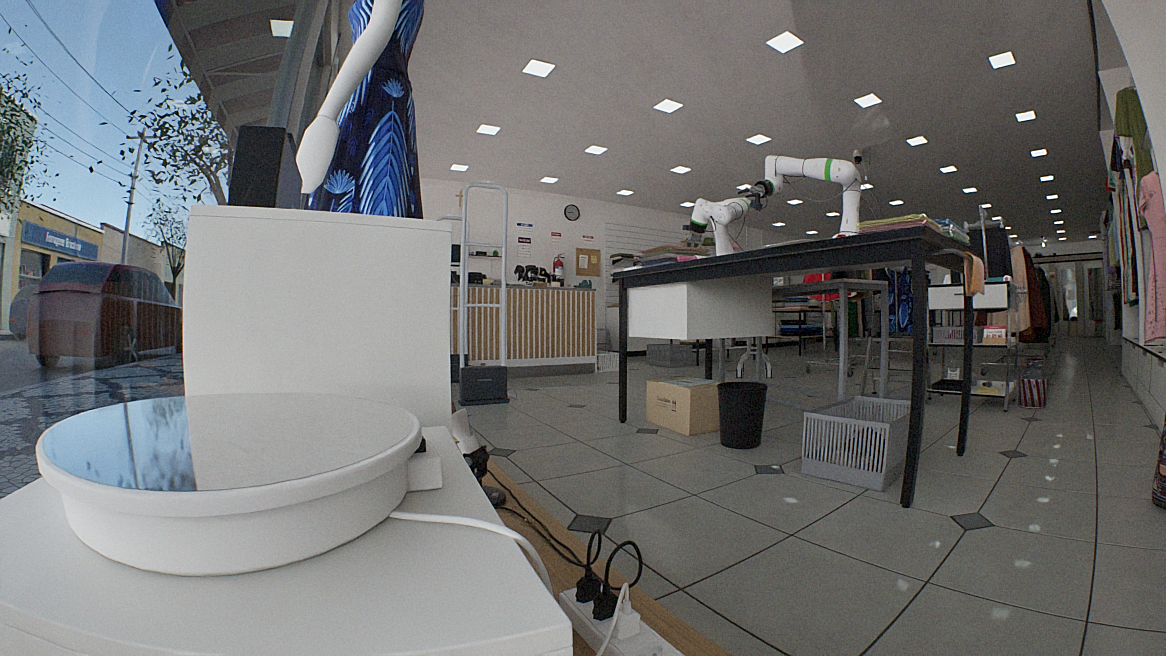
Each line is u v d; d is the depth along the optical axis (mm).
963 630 504
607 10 2452
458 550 180
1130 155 1443
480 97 3596
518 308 4389
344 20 2270
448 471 287
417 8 1043
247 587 118
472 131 4324
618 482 1523
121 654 58
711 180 6007
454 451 335
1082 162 3315
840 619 650
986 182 4799
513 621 131
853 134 4058
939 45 2271
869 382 3553
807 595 754
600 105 3829
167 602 90
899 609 632
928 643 508
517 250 6447
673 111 3914
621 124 4246
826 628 633
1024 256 3023
